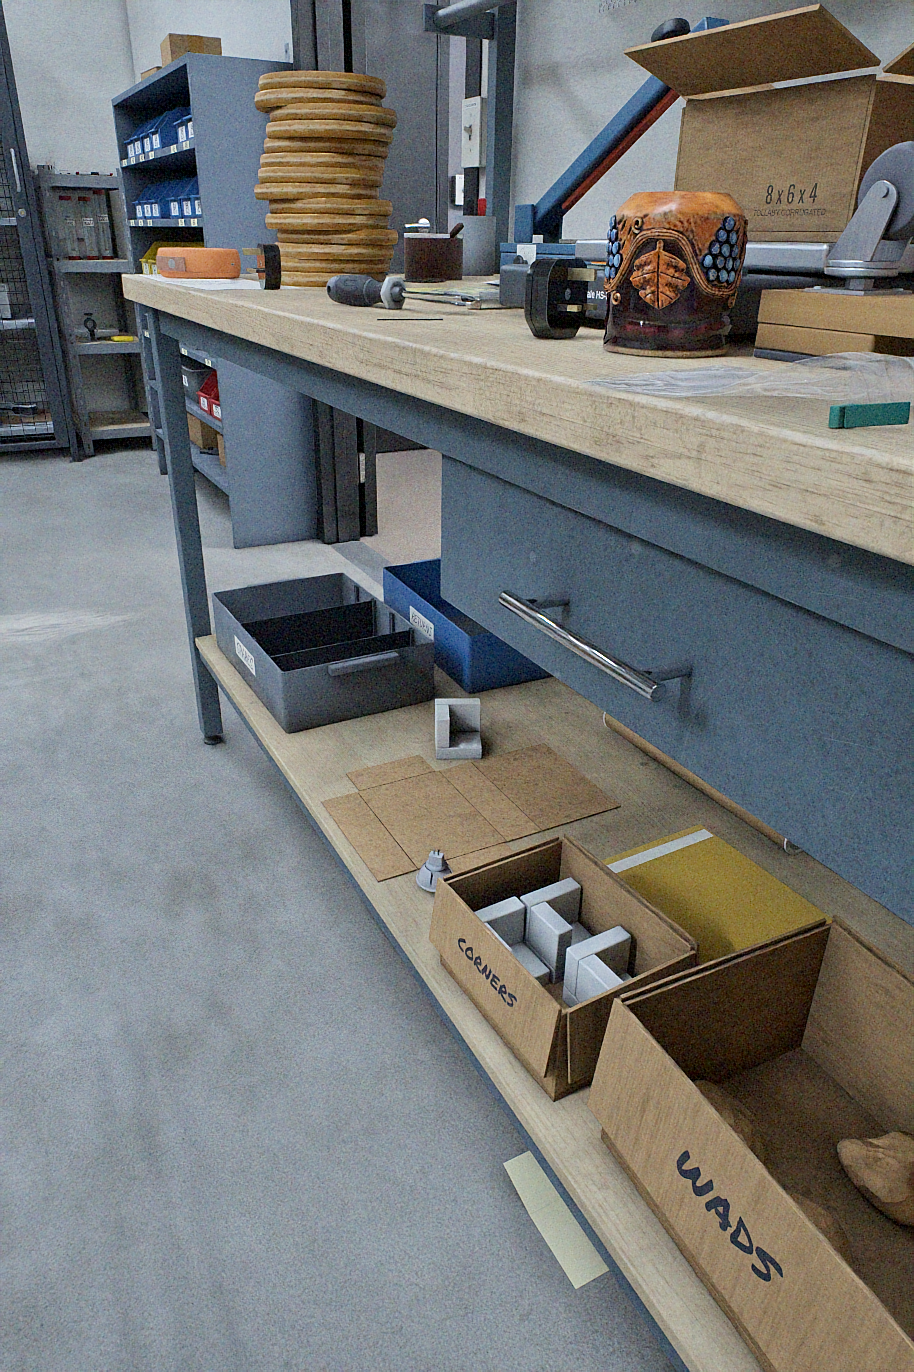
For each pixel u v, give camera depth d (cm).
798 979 85.0
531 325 68.9
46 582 280.0
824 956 85.1
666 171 143.3
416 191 409.0
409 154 401.3
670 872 113.9
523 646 71.2
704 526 48.7
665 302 57.8
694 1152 66.5
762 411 41.7
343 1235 99.1
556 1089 84.5
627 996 75.0
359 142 124.9
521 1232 99.7
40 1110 112.6
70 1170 105.5
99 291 454.6
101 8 410.9
